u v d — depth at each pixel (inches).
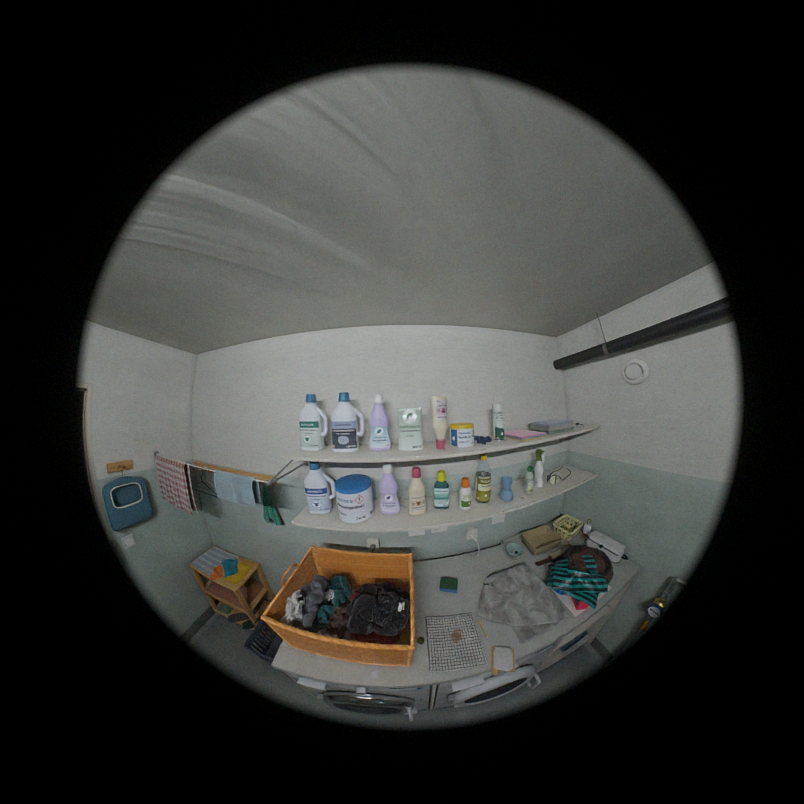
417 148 5.24
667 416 11.37
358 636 10.06
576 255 12.12
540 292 21.01
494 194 8.28
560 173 4.60
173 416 22.92
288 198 7.36
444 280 21.04
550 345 37.50
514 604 14.19
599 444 25.60
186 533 18.10
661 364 12.23
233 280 13.82
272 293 18.91
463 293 23.94
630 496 15.97
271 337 32.64
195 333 21.18
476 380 34.82
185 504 16.07
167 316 12.97
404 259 17.07
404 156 5.83
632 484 16.22
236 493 17.98
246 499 18.20
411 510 25.17
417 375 34.06
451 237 13.71
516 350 36.36
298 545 28.24
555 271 15.82
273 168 4.51
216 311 18.02
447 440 32.53
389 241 14.25
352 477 28.21
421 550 30.30
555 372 36.78
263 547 27.05
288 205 7.98
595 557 13.84
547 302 23.28
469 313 30.15
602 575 10.47
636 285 11.83
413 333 34.91
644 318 13.94
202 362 30.46
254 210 7.10
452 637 11.21
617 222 5.82
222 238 8.00
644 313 13.70
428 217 11.42
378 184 7.99
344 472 31.19
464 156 5.55
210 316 18.52
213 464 28.20
